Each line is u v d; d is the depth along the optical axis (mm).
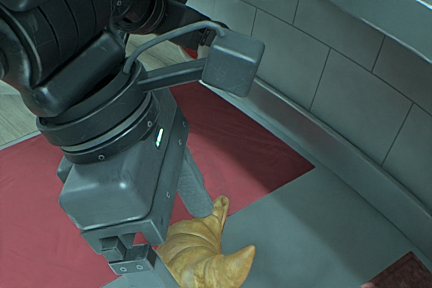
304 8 541
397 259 553
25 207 592
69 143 231
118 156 235
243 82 188
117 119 219
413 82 461
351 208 605
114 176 225
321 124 624
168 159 264
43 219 580
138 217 235
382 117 534
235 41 183
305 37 572
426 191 527
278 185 624
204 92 760
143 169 233
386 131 540
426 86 447
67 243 557
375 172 575
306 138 660
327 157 643
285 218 588
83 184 236
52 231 568
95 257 546
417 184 535
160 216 246
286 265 543
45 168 635
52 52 190
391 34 156
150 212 239
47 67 197
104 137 228
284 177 635
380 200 591
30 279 527
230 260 286
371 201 607
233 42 182
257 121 715
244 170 640
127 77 222
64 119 226
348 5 166
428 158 499
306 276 534
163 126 262
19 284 523
